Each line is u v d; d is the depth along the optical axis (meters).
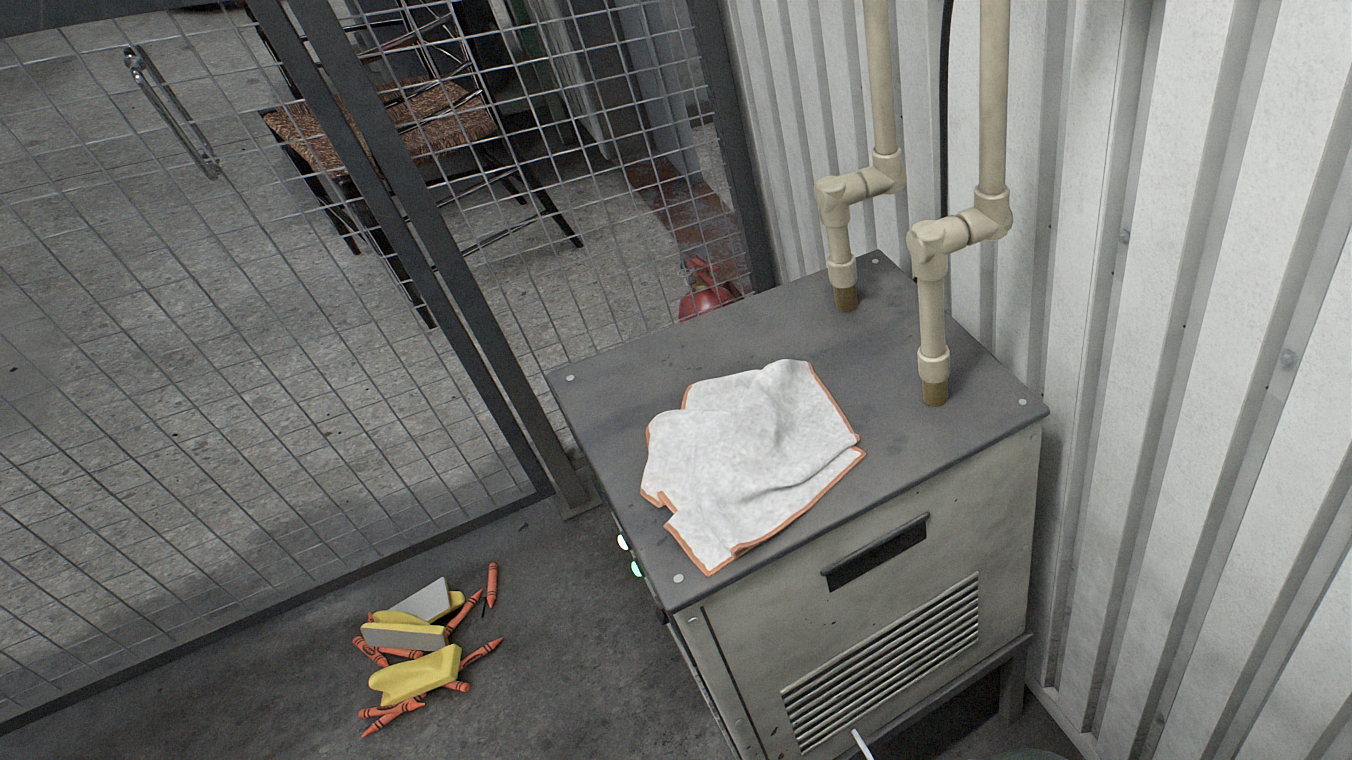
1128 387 0.869
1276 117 0.584
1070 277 0.871
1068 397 0.975
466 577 1.638
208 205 2.520
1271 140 0.595
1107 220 0.791
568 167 2.751
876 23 0.828
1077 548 1.159
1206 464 0.814
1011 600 1.163
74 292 2.211
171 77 3.102
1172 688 1.100
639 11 2.333
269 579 1.621
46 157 2.680
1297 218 0.605
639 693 1.482
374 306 2.213
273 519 1.721
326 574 1.532
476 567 1.655
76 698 1.373
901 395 0.929
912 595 0.985
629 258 2.404
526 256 2.394
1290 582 0.792
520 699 1.467
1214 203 0.687
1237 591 0.859
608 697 1.475
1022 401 0.927
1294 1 0.536
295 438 1.878
